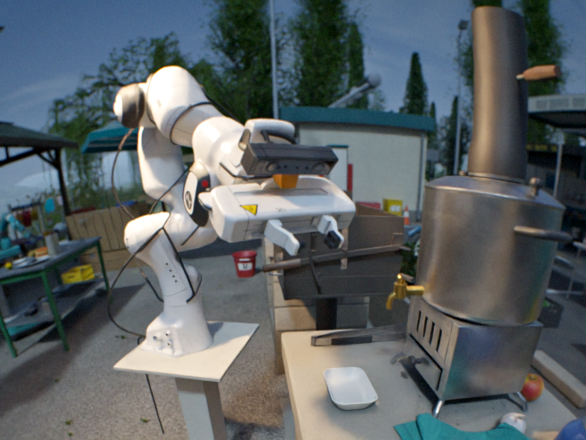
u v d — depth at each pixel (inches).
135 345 101.46
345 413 25.55
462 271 19.32
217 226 14.67
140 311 126.75
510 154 16.28
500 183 16.34
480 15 12.15
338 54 396.09
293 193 16.41
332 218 16.44
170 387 81.00
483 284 18.84
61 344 105.80
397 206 317.80
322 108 271.04
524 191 15.74
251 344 98.43
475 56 14.51
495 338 21.26
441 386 23.50
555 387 74.52
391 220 39.97
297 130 302.23
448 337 21.97
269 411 72.16
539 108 201.47
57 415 72.36
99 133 111.32
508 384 23.60
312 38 369.27
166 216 31.16
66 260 99.41
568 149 306.39
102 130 110.86
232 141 16.61
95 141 140.83
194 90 20.26
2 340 113.71
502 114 15.22
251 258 151.39
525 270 17.59
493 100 15.07
